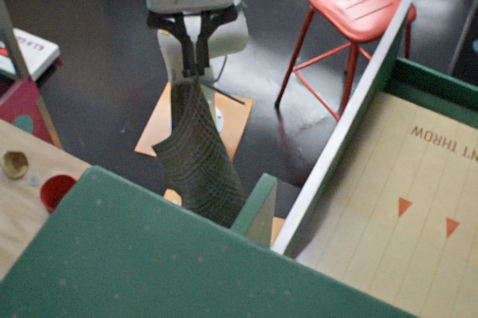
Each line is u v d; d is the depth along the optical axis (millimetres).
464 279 1020
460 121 1447
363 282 1014
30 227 1087
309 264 1036
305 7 2805
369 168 1185
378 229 1089
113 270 265
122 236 275
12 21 2784
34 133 1549
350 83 1937
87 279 262
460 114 1460
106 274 264
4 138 1215
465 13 2793
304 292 258
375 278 1020
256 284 261
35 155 1188
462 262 1044
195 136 723
